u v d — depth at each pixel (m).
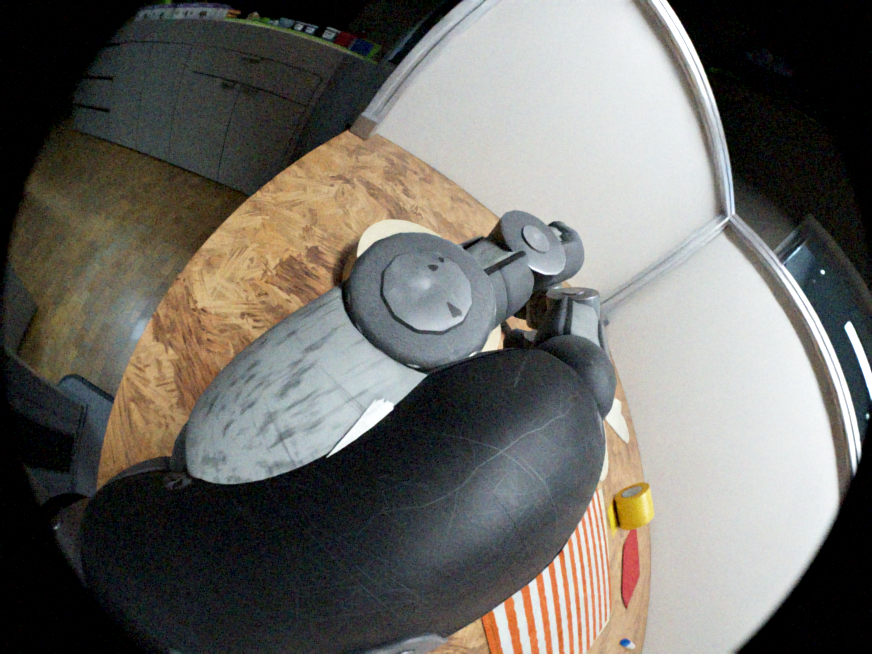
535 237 0.051
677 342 0.492
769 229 0.282
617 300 0.675
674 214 0.437
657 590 0.200
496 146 0.389
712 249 0.424
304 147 0.950
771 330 0.227
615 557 0.198
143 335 0.060
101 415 0.159
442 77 0.280
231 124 0.632
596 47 0.179
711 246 0.427
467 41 0.219
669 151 0.307
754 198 0.325
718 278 0.401
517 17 0.166
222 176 0.840
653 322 0.576
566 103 0.295
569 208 0.487
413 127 0.360
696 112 0.194
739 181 0.380
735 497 0.184
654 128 0.278
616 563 0.192
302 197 0.172
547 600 0.110
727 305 0.367
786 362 0.168
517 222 0.051
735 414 0.279
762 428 0.193
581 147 0.365
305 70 0.540
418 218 0.275
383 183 0.269
